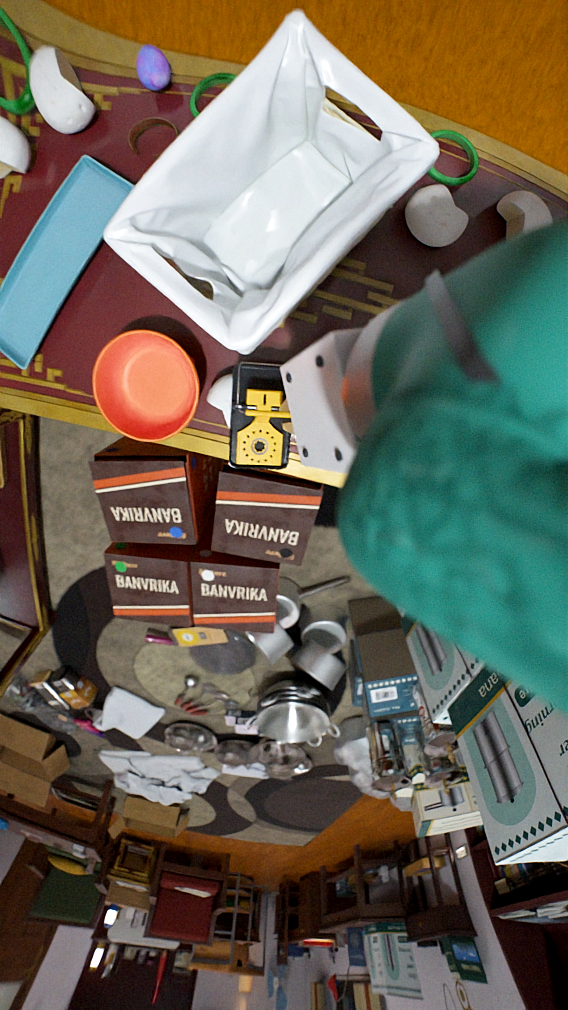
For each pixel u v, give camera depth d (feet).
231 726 5.576
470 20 1.093
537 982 3.935
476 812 3.051
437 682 2.299
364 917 6.492
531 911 3.955
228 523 2.241
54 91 0.810
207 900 8.675
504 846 1.203
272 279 1.161
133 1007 9.521
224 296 1.016
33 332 1.294
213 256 1.143
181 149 0.694
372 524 0.258
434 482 0.217
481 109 1.224
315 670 3.648
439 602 0.214
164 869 8.342
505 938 4.159
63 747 6.182
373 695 3.248
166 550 2.527
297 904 11.319
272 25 1.117
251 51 1.163
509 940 4.152
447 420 0.225
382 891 8.594
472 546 0.191
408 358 0.331
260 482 2.065
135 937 8.402
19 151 0.916
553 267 0.200
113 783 7.044
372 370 0.407
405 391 0.273
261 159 0.928
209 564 2.419
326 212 0.925
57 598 4.526
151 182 0.729
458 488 0.205
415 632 2.797
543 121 1.218
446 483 0.211
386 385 0.383
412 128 0.644
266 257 1.162
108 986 9.685
